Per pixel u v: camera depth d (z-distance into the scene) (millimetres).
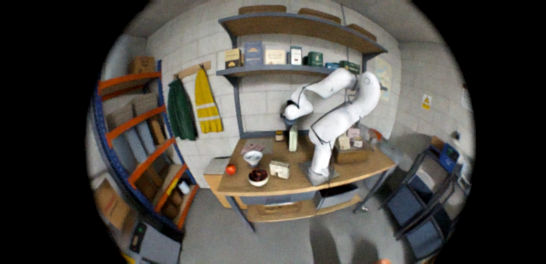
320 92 436
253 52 517
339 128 363
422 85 485
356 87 392
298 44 722
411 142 889
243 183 571
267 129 1111
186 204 1024
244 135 1061
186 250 530
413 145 850
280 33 620
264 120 1061
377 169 607
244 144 965
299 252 752
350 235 819
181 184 1105
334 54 774
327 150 525
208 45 609
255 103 970
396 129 1186
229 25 399
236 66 549
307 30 540
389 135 1357
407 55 504
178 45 495
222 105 934
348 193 963
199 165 1244
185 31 426
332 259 614
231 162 734
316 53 544
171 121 788
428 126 546
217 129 988
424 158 630
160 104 762
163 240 334
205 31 511
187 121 822
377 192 1275
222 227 963
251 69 531
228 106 948
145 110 514
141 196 362
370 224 857
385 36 530
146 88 584
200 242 703
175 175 961
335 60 806
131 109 323
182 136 943
